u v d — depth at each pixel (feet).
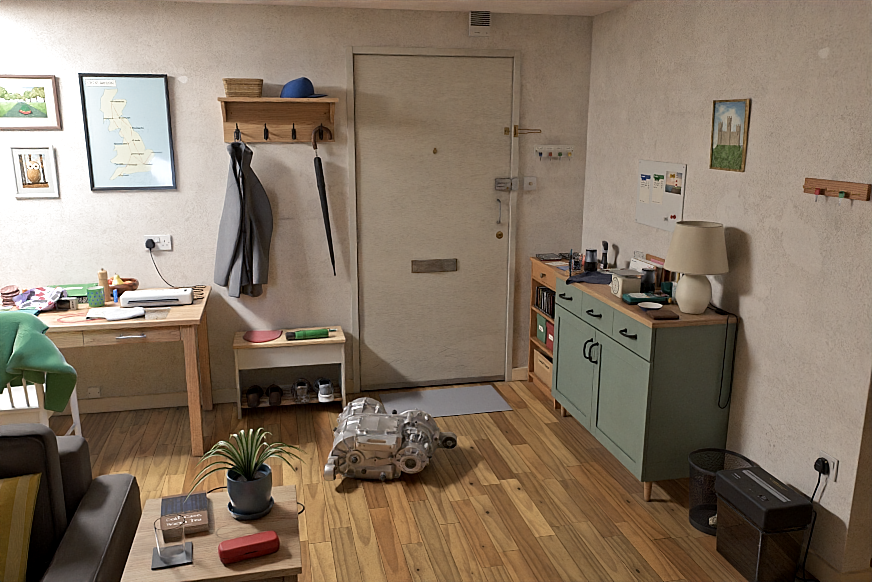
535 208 15.046
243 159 13.159
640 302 10.878
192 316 11.709
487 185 14.715
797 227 9.069
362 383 15.089
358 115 13.859
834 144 8.411
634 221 13.150
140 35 12.751
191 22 12.879
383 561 9.314
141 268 13.631
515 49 14.221
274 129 13.527
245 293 13.821
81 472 7.057
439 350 15.294
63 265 13.325
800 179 8.978
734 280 10.364
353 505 10.668
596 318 11.762
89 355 13.781
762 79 9.578
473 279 15.102
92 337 11.432
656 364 10.159
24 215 12.997
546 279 14.374
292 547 6.468
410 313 14.972
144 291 12.470
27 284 13.265
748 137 9.913
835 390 8.575
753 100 9.775
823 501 8.852
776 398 9.604
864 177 8.008
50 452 6.503
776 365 9.573
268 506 7.059
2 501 6.056
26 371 10.094
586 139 14.949
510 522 10.225
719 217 10.642
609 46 13.783
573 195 15.163
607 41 13.853
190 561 6.229
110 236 13.387
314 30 13.349
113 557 6.284
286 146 13.702
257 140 13.506
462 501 10.787
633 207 13.162
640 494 11.001
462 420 13.704
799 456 9.227
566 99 14.668
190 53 12.988
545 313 14.615
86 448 7.270
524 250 15.202
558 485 11.267
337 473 11.283
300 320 14.508
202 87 13.156
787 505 8.515
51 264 13.277
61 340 11.342
